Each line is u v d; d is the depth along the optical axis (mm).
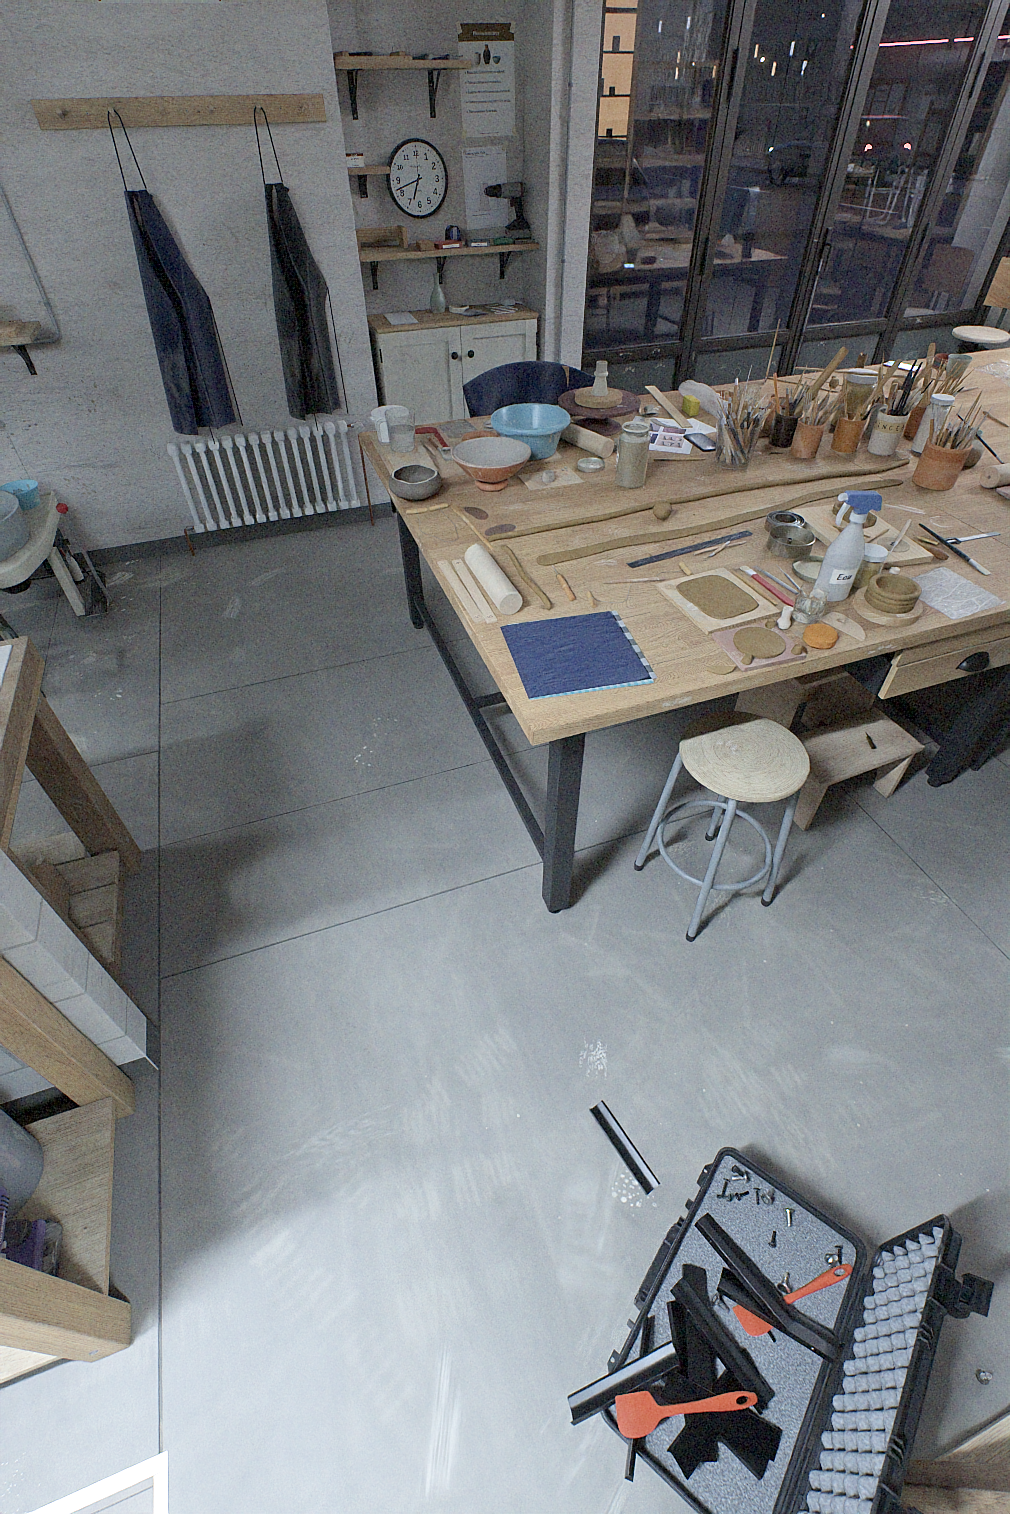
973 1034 1670
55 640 2918
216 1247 1374
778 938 1865
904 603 1515
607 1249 1367
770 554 1778
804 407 2143
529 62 2874
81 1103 1452
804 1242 1266
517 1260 1355
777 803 2217
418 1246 1373
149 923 1916
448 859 2067
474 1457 1157
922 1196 1426
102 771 2349
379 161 2967
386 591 3177
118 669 2766
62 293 2661
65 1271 1250
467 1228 1394
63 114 2338
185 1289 1325
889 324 4206
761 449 2296
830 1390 1103
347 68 2564
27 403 2851
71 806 1795
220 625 2988
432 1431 1180
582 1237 1381
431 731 2480
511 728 2488
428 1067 1627
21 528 2647
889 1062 1624
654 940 1864
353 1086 1597
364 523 3681
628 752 2393
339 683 2686
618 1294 1315
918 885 1984
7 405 2832
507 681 1405
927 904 1937
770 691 2090
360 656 2814
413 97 2866
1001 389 2742
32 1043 1261
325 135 2623
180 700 2625
